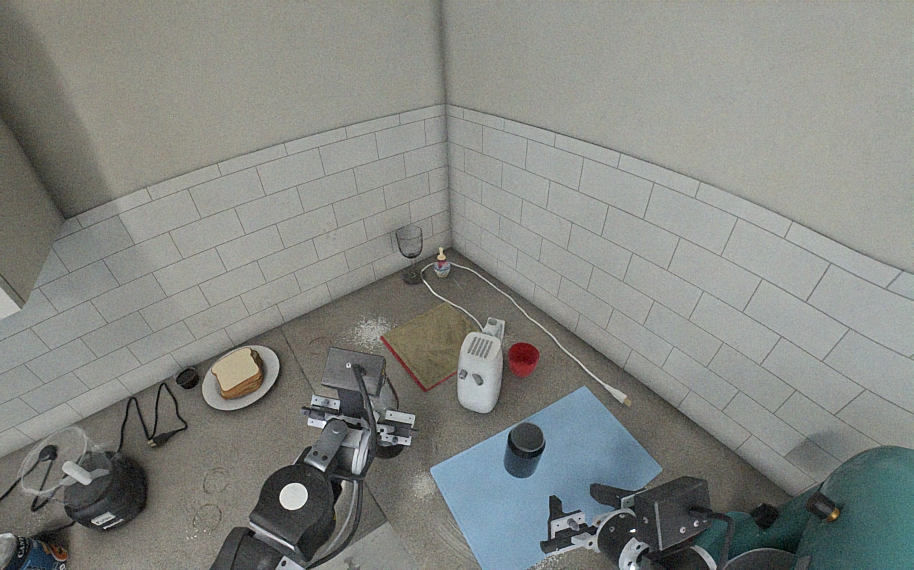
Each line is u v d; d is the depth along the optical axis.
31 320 0.591
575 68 0.604
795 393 0.475
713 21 0.388
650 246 0.630
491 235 1.032
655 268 0.639
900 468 0.259
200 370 0.877
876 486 0.257
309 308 1.029
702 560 0.255
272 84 0.688
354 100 0.808
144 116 0.577
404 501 0.618
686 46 0.435
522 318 0.964
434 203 1.107
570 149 0.689
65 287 0.613
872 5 0.263
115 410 0.776
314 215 0.894
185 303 0.800
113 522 0.537
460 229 1.155
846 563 0.227
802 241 0.405
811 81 0.325
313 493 0.314
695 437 0.655
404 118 0.901
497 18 0.687
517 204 0.887
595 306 0.809
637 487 0.595
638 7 0.462
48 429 0.701
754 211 0.451
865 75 0.283
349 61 0.753
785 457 0.515
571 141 0.679
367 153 0.892
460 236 1.173
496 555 0.534
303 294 0.993
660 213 0.587
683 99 0.477
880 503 0.244
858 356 0.376
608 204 0.671
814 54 0.311
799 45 0.319
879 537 0.226
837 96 0.309
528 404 0.760
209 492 0.629
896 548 0.217
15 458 0.652
